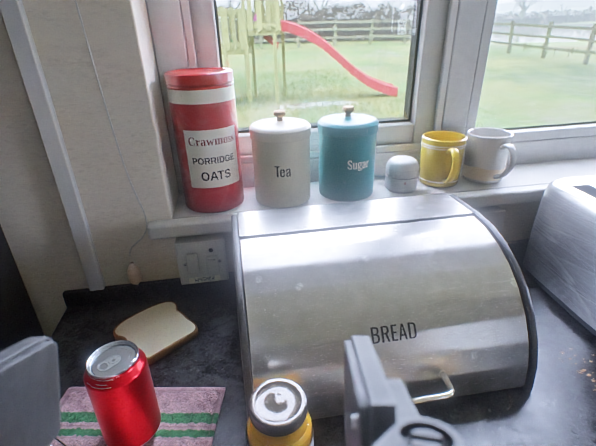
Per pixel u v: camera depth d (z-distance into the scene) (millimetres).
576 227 639
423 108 821
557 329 642
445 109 815
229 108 657
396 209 634
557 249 682
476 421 501
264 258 533
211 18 691
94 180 652
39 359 114
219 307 716
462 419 504
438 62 785
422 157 784
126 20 563
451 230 579
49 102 581
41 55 565
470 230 579
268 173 698
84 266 698
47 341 119
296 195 718
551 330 641
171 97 638
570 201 653
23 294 670
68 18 551
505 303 520
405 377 501
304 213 631
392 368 497
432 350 502
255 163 713
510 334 516
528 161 899
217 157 669
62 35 559
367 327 495
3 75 569
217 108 639
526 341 518
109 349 461
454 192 767
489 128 814
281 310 491
